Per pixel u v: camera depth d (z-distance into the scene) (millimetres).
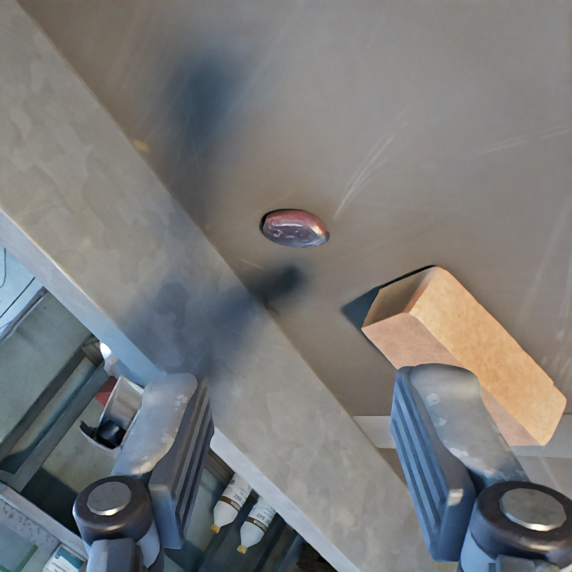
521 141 142
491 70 133
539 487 65
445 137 152
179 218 239
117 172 222
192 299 244
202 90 184
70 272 211
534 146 141
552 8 117
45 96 204
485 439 75
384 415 287
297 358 283
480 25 127
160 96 197
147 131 215
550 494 64
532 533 59
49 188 205
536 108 134
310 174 188
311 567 2097
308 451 289
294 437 283
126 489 76
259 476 277
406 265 197
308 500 290
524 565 57
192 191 228
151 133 214
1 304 2651
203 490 2123
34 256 212
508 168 149
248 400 264
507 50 128
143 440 88
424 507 78
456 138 151
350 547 311
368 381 269
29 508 1281
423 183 167
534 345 194
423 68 141
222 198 222
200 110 192
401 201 176
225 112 186
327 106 164
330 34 147
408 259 194
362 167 174
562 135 136
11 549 1701
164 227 235
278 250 228
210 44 169
